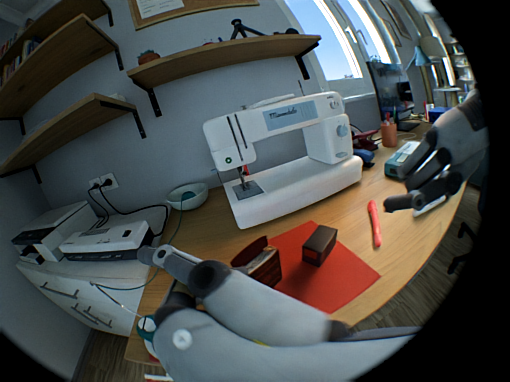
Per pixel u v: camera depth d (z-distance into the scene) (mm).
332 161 339
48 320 233
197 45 574
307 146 427
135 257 340
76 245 345
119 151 666
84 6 354
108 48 518
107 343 357
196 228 410
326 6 539
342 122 315
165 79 565
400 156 262
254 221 334
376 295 78
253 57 554
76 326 350
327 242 169
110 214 736
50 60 368
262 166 705
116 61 570
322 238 181
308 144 418
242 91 629
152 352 76
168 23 537
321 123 328
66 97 588
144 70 422
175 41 564
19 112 522
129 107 555
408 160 84
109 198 715
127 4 484
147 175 695
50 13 263
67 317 354
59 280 278
